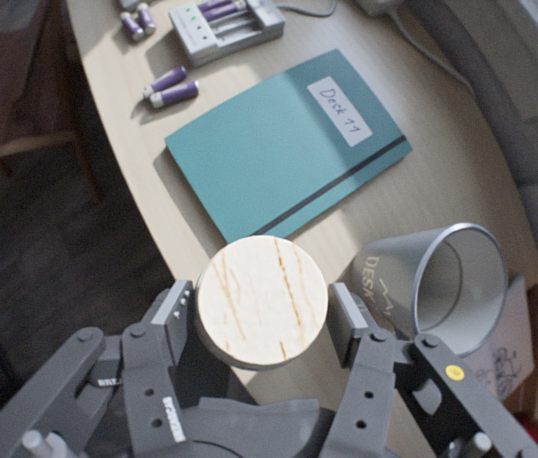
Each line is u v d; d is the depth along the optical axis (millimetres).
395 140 237
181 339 97
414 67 259
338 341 100
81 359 58
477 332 133
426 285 205
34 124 504
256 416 52
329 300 118
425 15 275
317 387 232
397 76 256
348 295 108
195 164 218
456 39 259
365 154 233
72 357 58
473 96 270
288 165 225
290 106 228
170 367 913
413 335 124
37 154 887
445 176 255
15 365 821
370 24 257
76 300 885
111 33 226
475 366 232
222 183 219
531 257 267
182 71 220
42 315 861
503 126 270
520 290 244
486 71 248
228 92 236
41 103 536
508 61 203
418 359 72
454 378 58
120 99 225
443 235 124
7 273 846
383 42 257
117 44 227
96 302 896
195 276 226
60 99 565
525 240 267
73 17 221
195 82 220
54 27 415
